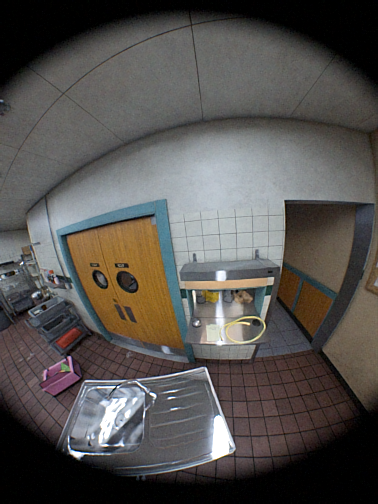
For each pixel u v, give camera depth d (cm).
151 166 65.3
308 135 40.9
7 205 69.5
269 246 64.9
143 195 71.2
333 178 44.6
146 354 122.9
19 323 122.2
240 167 56.7
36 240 120.4
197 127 53.6
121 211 75.0
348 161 37.9
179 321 91.1
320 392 40.7
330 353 63.6
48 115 21.4
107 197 76.3
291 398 47.2
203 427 21.2
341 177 42.7
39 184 68.4
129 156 65.5
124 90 24.9
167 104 37.1
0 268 128.3
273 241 63.7
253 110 40.0
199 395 36.8
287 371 74.2
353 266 60.3
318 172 46.5
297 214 140.1
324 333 78.7
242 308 90.5
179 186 65.9
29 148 31.3
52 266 122.2
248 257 69.1
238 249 69.1
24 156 33.8
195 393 38.1
